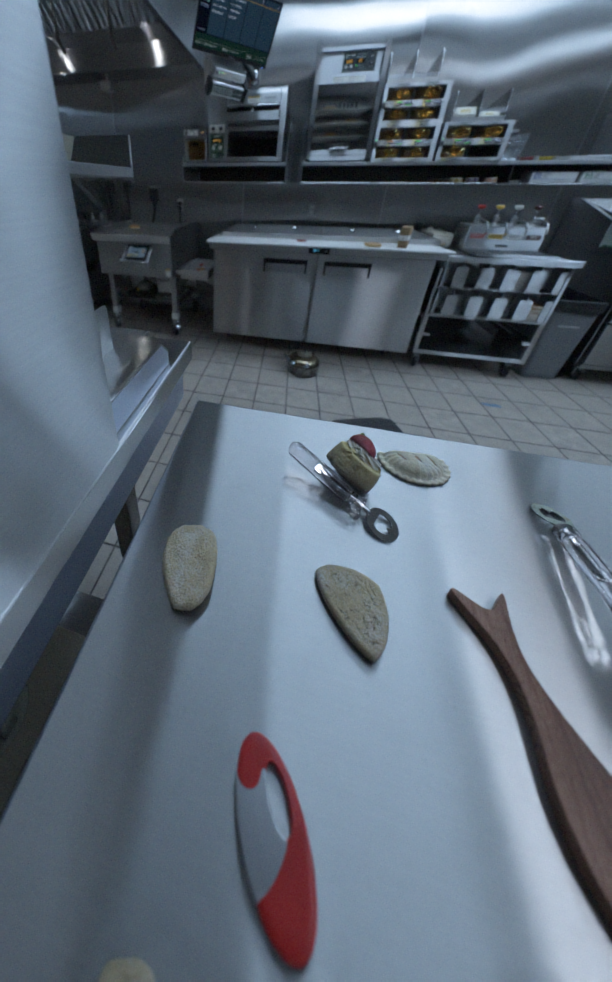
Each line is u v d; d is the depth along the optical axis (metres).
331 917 0.206
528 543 0.426
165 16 1.714
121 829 0.234
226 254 2.296
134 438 0.494
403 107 1.974
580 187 2.299
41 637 0.343
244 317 2.484
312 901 0.207
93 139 0.414
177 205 3.055
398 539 0.430
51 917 0.206
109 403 0.408
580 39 1.993
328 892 0.214
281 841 0.226
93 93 2.803
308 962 0.194
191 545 0.407
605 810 0.235
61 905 0.209
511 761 0.263
